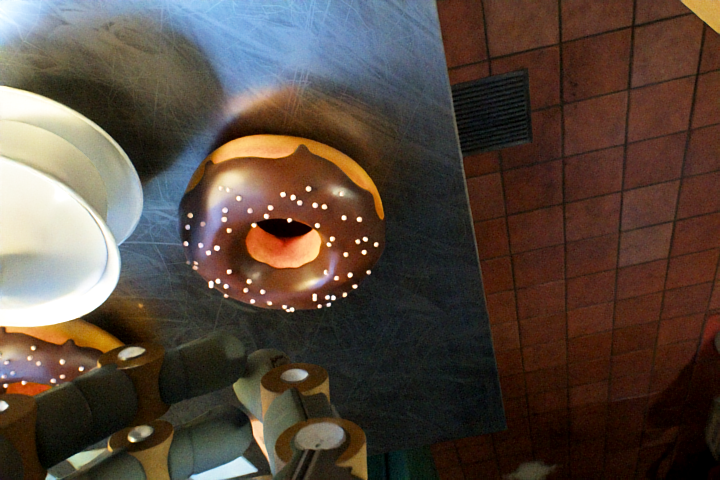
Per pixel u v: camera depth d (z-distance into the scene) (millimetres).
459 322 397
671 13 1234
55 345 329
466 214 332
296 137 272
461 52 1248
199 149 287
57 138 245
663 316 1942
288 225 325
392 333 398
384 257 349
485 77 1291
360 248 287
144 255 330
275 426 119
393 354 414
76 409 111
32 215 219
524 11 1200
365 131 289
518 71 1285
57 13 238
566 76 1311
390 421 474
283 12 246
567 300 1840
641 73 1323
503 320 1877
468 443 2400
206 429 136
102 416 115
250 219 266
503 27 1219
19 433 102
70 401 111
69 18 240
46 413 107
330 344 399
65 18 240
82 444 112
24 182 216
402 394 449
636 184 1544
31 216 219
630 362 2110
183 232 278
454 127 292
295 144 267
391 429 483
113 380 119
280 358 149
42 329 331
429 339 406
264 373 140
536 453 2514
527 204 1555
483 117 1356
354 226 278
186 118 275
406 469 1171
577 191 1540
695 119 1421
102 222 229
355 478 102
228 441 137
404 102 280
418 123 289
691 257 1758
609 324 1945
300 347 399
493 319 1869
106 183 277
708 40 1283
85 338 341
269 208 260
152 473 128
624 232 1661
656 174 1527
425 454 1535
